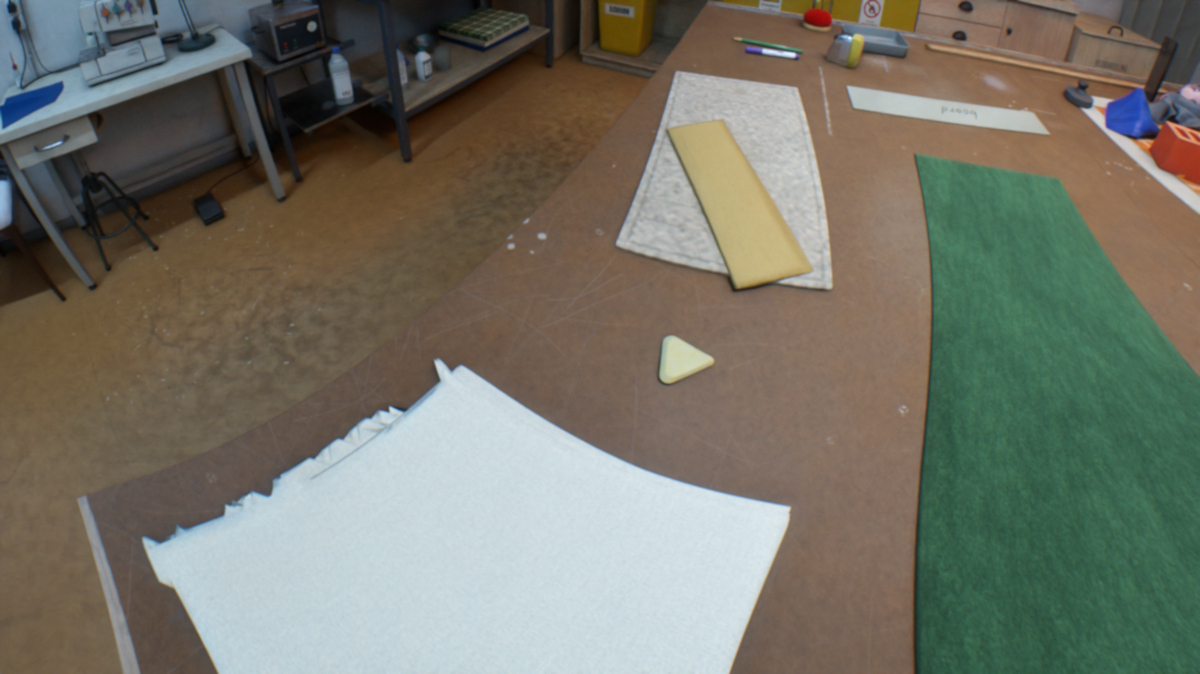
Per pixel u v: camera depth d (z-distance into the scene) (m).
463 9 3.099
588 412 0.204
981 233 0.161
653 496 0.115
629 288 0.315
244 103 1.466
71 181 1.276
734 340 0.229
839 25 0.820
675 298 0.291
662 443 0.161
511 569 0.077
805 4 1.673
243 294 1.115
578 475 0.147
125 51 1.184
